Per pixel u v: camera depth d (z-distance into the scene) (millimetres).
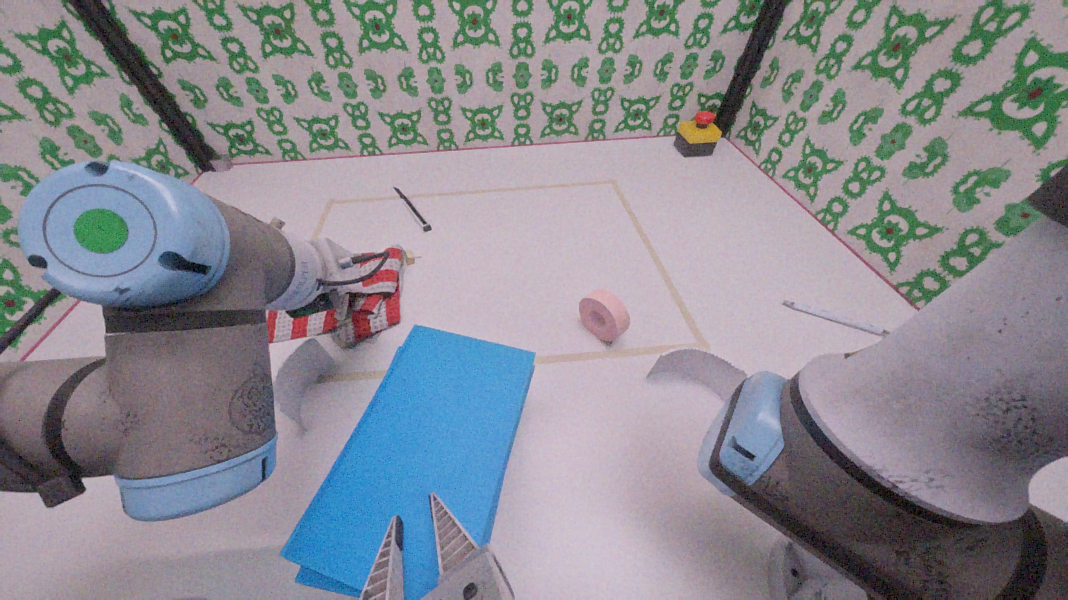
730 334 465
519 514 334
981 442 130
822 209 609
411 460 283
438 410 311
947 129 436
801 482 180
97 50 586
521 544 318
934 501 140
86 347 474
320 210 676
